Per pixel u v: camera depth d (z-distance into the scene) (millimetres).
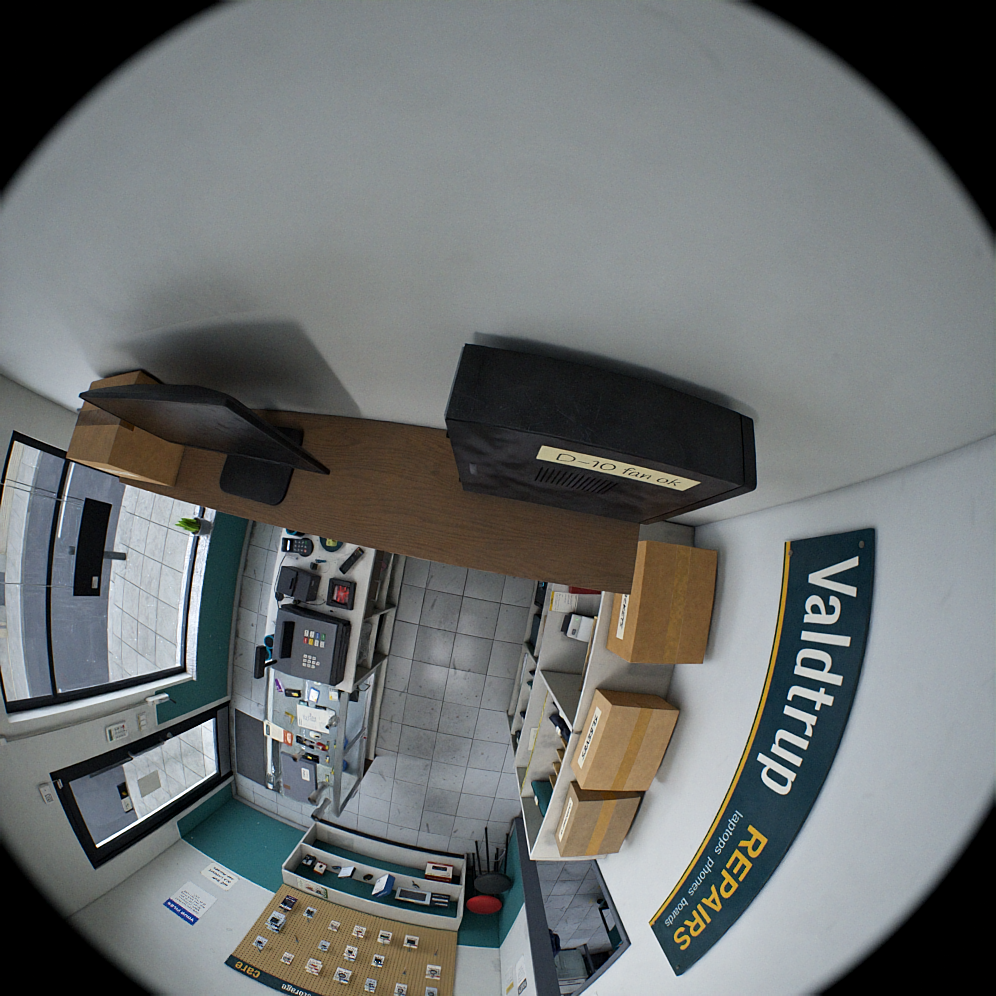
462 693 2562
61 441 799
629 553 663
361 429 703
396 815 2356
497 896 1887
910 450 253
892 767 165
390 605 2523
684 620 849
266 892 1240
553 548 665
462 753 2476
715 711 729
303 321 376
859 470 381
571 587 1742
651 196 155
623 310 287
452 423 356
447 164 161
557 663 1747
